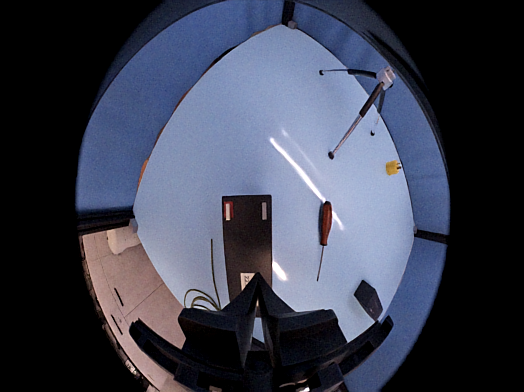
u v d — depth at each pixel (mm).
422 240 198
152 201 235
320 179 250
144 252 874
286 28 244
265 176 246
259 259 152
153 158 234
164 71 132
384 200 261
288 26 239
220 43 200
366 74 115
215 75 239
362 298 217
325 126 250
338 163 252
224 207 148
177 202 239
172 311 759
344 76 253
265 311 65
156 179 236
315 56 248
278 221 248
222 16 122
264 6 143
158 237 237
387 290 270
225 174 243
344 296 257
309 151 249
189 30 98
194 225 241
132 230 207
